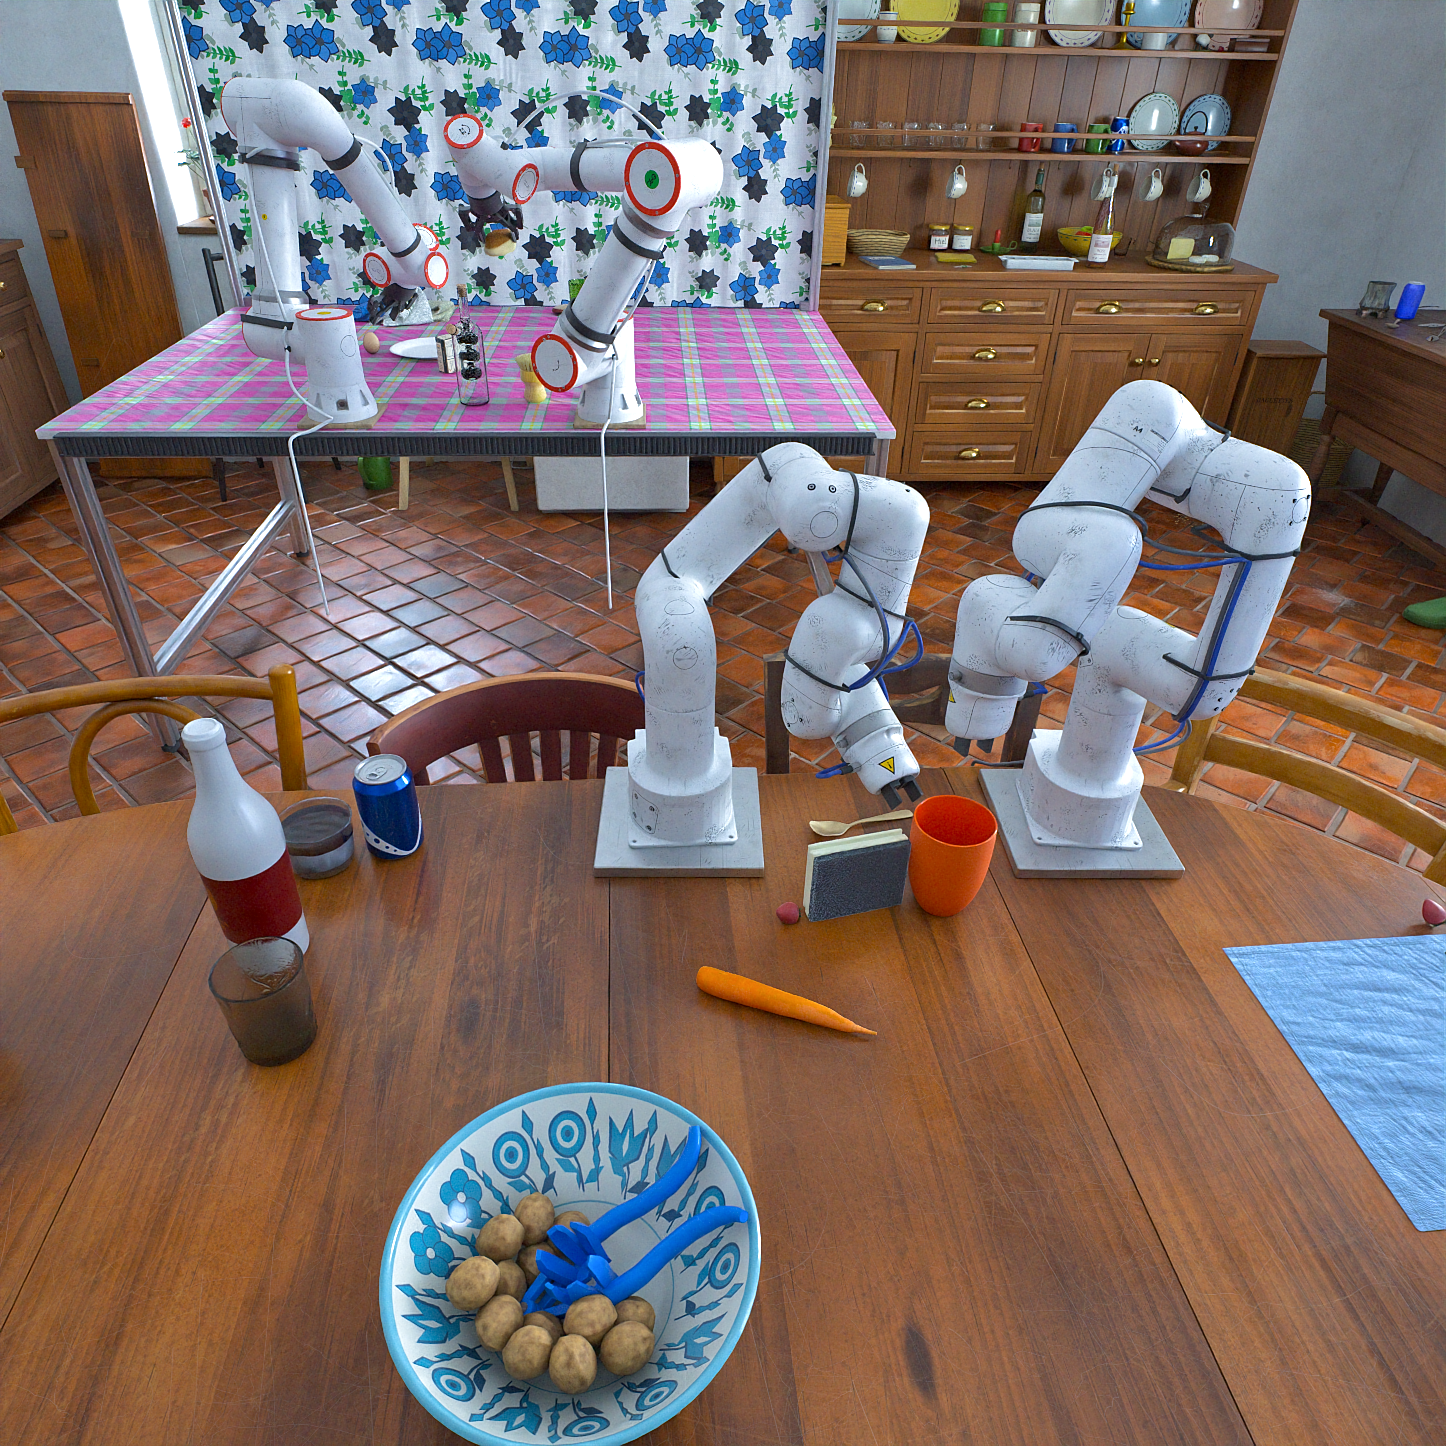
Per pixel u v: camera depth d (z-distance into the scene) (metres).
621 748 2.700
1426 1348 0.749
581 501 3.948
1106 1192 0.848
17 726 2.722
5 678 2.923
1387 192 4.141
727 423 2.284
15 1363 0.722
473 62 2.898
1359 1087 0.939
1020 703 1.375
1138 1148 0.882
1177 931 1.104
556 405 2.373
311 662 3.043
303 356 2.156
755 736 2.750
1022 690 0.980
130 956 1.044
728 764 1.191
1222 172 4.016
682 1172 0.735
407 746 1.376
